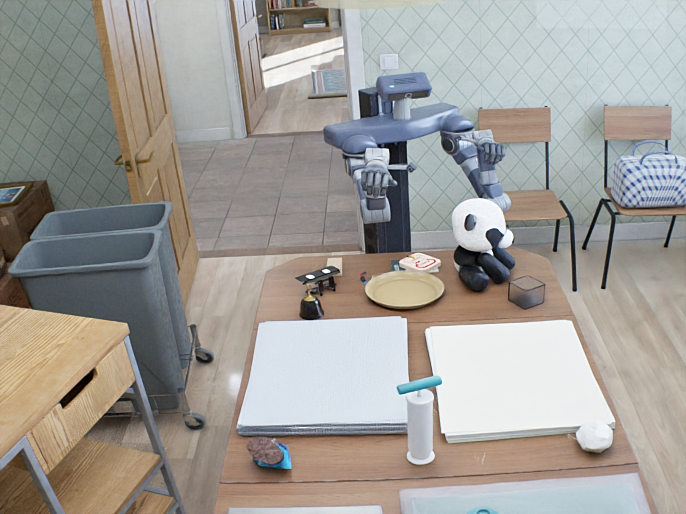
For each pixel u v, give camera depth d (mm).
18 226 3738
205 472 2767
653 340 3350
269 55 9563
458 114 2981
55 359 1847
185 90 6161
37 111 3905
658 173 3517
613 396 3012
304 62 9017
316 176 5464
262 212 4939
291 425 1859
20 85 3822
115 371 1951
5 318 2046
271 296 2519
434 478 1707
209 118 6295
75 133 3976
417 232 4265
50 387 1738
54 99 3868
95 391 1873
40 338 1941
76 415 1803
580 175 4069
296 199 5098
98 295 2619
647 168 3518
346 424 1847
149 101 3426
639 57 3694
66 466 2170
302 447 1835
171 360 2854
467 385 1976
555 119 3898
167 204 2990
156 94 3593
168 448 2901
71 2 3581
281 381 2014
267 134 6448
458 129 2898
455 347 2139
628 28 3612
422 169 4071
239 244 4526
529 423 1818
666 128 3784
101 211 3015
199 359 3409
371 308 2412
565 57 3712
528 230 4243
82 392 1832
